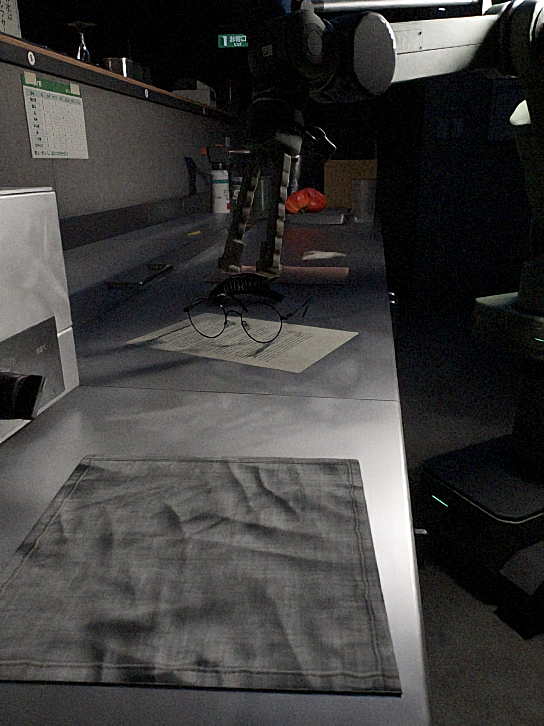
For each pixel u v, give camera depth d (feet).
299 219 6.749
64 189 4.182
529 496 4.594
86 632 0.879
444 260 14.085
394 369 1.994
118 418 1.628
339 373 1.956
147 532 1.116
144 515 1.171
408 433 7.471
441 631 4.316
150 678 0.799
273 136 2.189
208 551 1.060
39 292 1.513
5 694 0.781
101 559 1.041
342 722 0.736
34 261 1.485
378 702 0.763
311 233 5.862
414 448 7.078
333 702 0.764
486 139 13.045
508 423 7.722
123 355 2.167
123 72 5.134
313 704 0.761
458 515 4.740
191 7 12.159
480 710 3.692
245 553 1.053
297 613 0.911
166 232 4.662
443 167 13.422
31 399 1.324
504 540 4.394
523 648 4.157
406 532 1.112
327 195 7.878
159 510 1.187
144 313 2.778
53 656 0.837
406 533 1.109
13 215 1.390
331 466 1.351
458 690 3.833
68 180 4.232
